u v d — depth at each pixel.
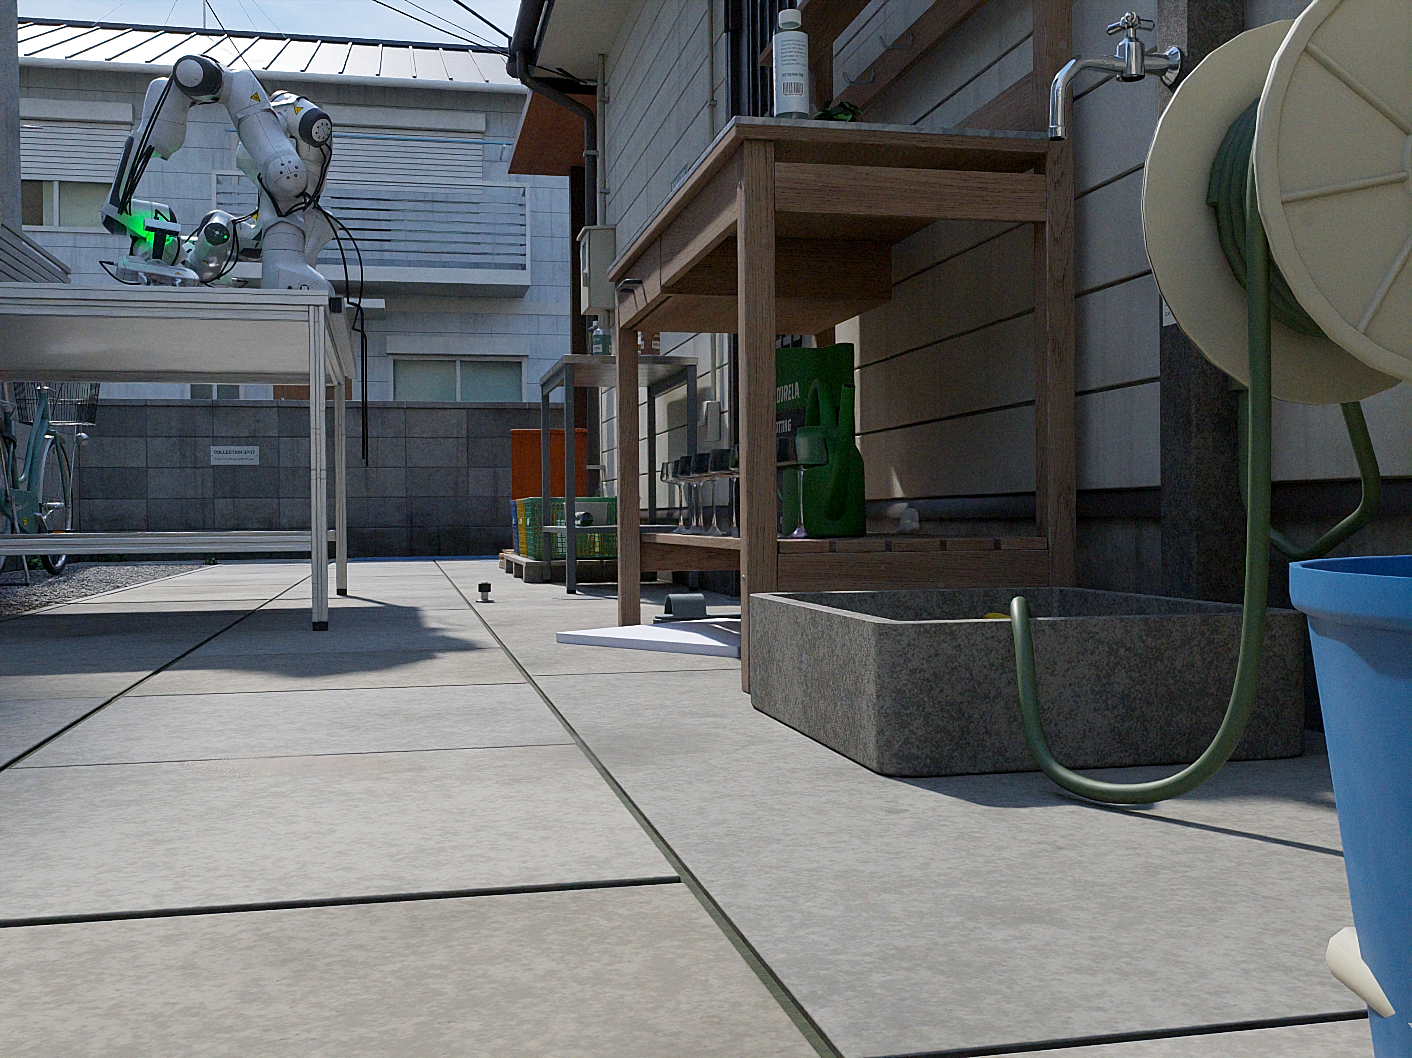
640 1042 0.679
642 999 0.740
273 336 3.730
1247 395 1.622
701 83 4.779
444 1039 0.686
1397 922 0.315
